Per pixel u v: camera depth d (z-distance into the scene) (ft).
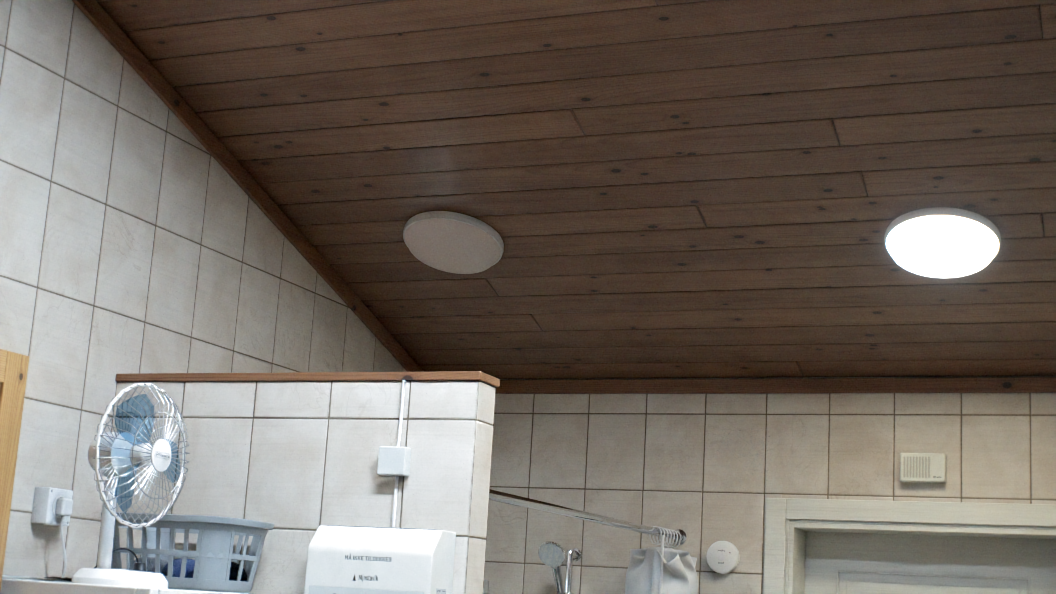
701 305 14.755
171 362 12.821
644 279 14.488
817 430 15.616
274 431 11.439
